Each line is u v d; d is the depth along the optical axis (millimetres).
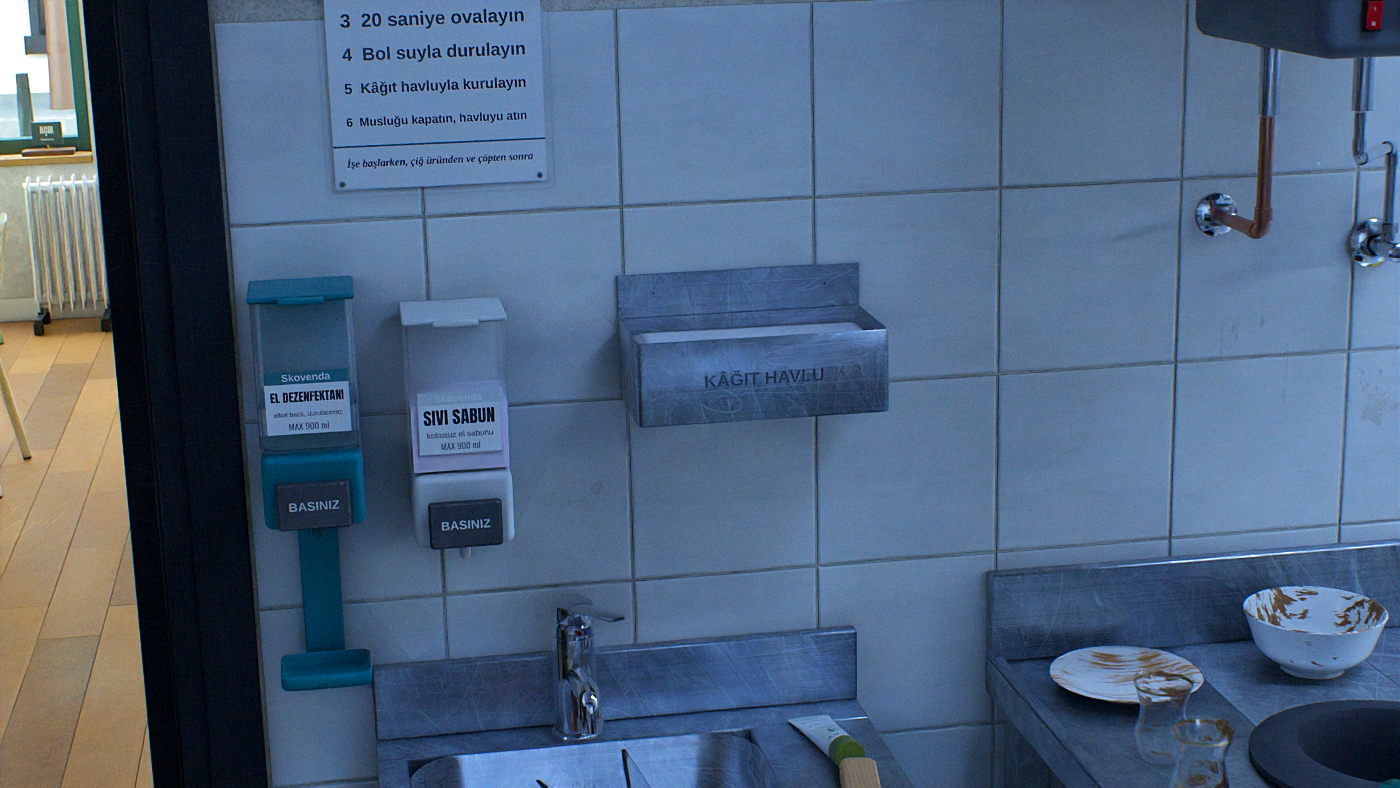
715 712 2321
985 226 2264
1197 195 2297
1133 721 2196
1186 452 2366
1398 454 2411
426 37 2117
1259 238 2207
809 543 2315
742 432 2273
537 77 2145
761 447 2280
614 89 2164
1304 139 2302
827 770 2168
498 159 2157
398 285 2173
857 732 2259
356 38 2106
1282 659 2281
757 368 2126
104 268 8372
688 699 2314
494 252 2182
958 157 2242
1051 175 2264
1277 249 2327
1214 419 2362
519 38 2133
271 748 2267
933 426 2308
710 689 2316
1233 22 2038
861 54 2198
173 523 2191
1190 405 2353
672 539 2288
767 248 2230
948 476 2324
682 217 2207
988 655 2372
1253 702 2237
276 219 2137
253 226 2136
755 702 2328
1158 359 2334
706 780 2275
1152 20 2242
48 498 6169
